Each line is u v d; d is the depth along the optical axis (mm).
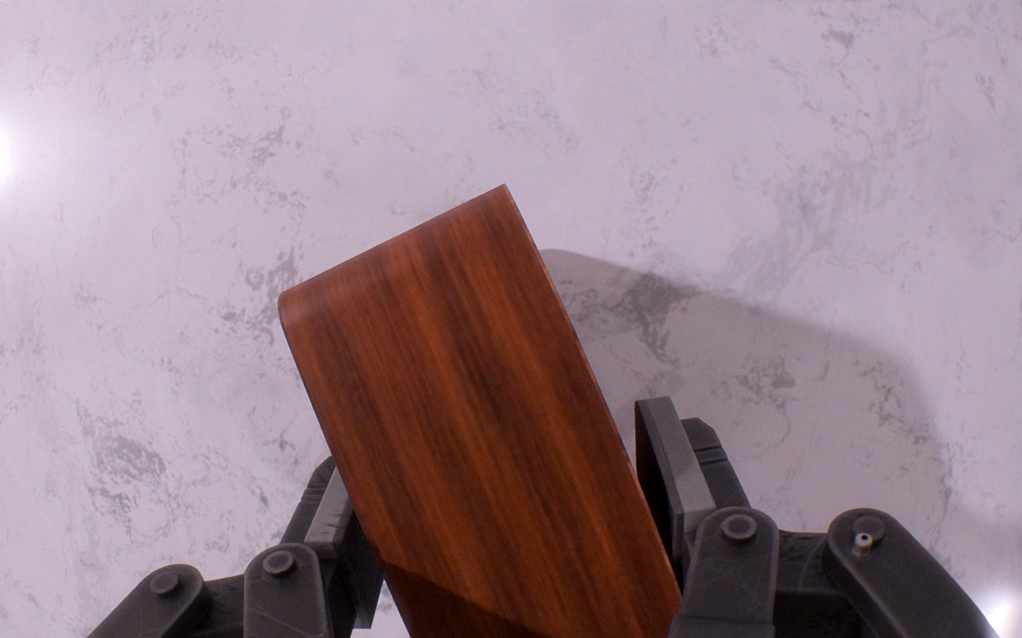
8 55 232
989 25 125
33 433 206
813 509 133
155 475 189
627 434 151
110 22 216
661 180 156
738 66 152
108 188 206
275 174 187
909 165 134
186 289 192
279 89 190
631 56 161
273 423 179
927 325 129
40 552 200
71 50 220
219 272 189
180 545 183
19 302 213
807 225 143
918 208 132
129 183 203
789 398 140
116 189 205
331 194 181
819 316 139
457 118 173
